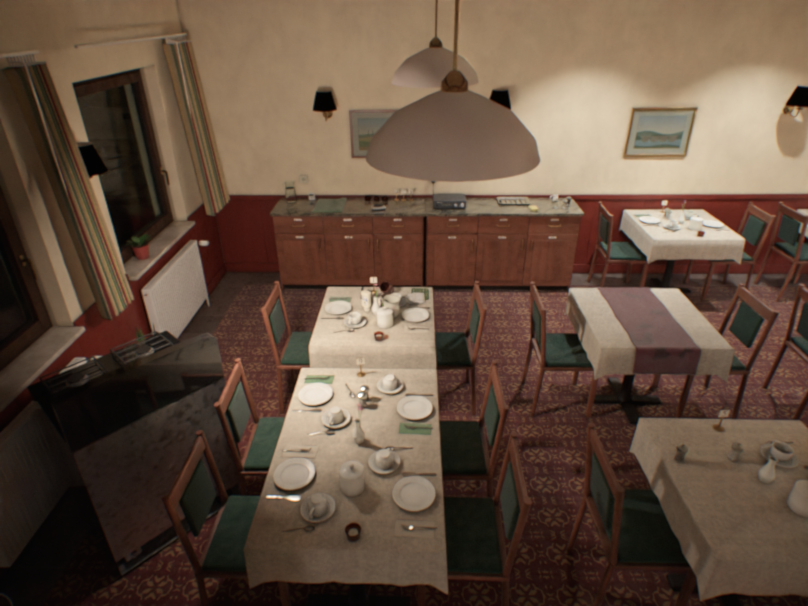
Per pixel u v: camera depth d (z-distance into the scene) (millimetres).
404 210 5280
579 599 2708
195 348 2711
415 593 2743
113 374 2467
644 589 2751
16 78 2764
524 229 5255
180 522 2249
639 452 2777
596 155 5369
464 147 1231
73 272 3412
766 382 4137
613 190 5531
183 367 2696
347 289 4089
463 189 5578
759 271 5627
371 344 3418
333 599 2691
